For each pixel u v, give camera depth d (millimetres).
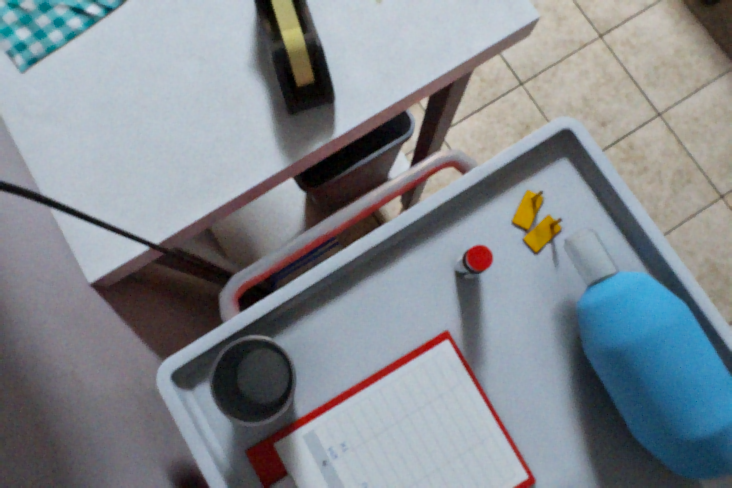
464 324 438
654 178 1453
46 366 372
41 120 541
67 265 492
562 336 436
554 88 1499
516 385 429
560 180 460
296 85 526
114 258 516
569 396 428
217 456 415
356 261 444
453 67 554
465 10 566
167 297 721
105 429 397
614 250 449
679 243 1421
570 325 438
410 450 416
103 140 537
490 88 1497
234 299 523
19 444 305
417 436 418
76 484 331
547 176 461
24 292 399
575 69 1509
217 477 400
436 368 428
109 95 546
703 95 1498
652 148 1469
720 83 1504
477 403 423
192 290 867
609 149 1467
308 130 541
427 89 566
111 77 550
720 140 1474
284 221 1220
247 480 415
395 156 1060
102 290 534
